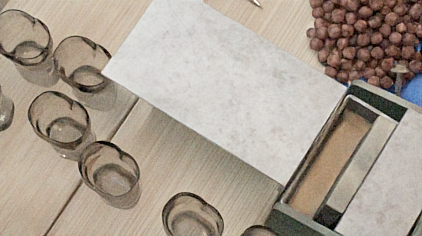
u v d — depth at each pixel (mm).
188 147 749
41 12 781
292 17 785
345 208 623
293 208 650
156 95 644
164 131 752
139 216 731
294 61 654
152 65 651
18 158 743
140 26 659
